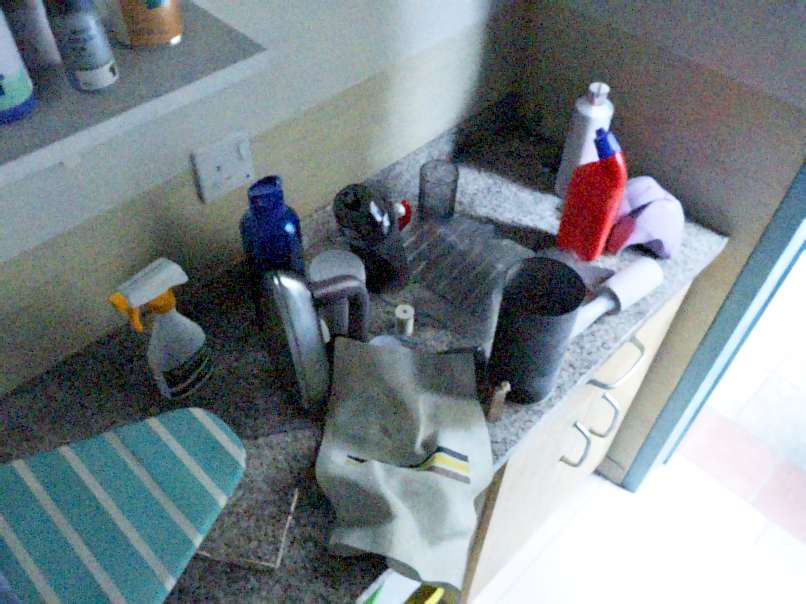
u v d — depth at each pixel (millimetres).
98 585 721
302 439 965
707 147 1212
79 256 892
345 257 1024
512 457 1105
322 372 928
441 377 1012
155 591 719
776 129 1114
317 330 892
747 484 1939
